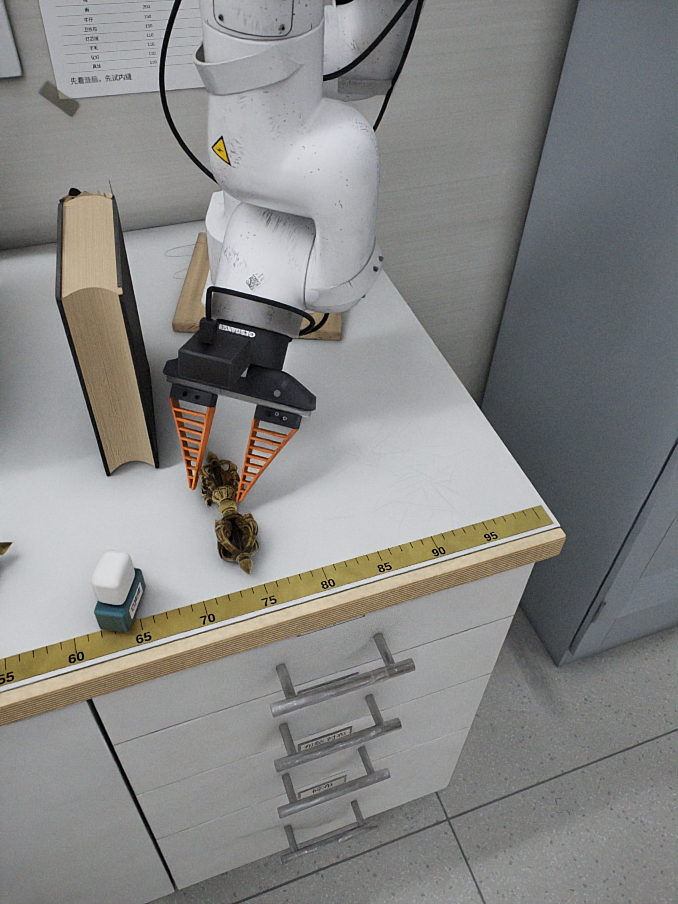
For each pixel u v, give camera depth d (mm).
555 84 1038
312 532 660
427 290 1221
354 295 608
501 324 1311
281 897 1145
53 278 896
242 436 735
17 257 921
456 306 1269
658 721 1352
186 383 657
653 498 1036
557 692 1382
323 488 694
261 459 649
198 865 1023
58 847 816
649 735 1334
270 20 455
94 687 572
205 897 1141
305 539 655
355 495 690
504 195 1141
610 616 1275
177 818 877
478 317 1306
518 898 1156
